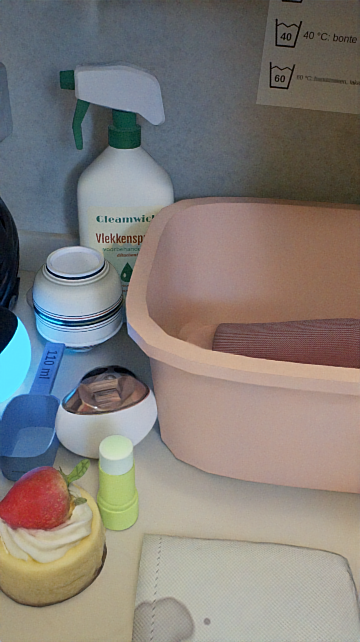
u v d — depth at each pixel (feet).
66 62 2.017
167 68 1.983
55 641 1.238
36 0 1.924
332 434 1.413
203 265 2.058
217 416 1.438
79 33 1.961
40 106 2.111
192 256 2.020
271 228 2.017
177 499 1.541
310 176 2.116
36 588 1.256
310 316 2.162
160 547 1.397
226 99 2.011
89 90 1.753
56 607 1.297
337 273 2.073
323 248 2.035
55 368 1.775
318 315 2.157
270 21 1.860
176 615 1.248
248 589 1.304
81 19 1.936
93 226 1.948
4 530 1.266
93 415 1.493
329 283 2.093
